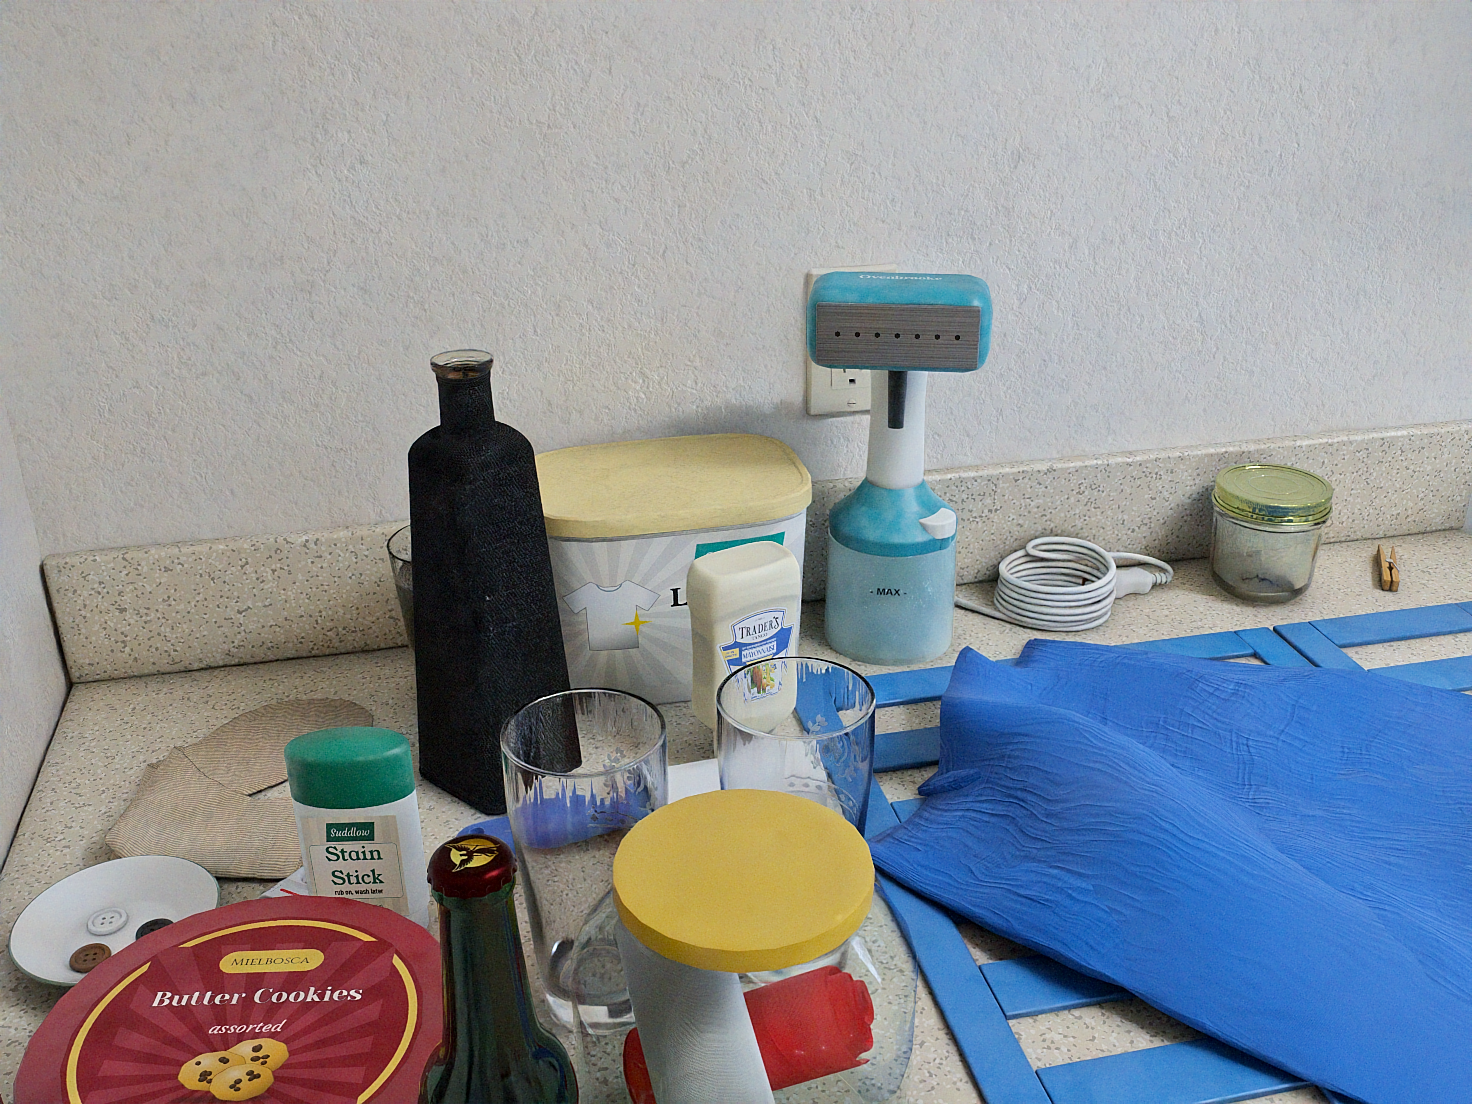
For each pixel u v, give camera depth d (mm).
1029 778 851
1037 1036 727
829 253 1062
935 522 1030
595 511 957
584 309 1040
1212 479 1194
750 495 978
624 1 958
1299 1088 691
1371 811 882
